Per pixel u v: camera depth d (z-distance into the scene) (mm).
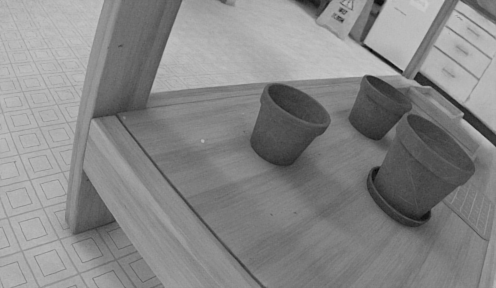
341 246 438
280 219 435
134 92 469
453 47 2492
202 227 377
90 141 449
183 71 1219
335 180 559
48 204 586
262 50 1735
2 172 584
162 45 450
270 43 1885
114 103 455
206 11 1909
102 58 399
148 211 382
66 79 905
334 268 402
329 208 494
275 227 421
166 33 441
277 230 418
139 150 431
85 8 1332
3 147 629
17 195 565
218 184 441
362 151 684
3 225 504
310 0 3869
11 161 615
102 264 547
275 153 511
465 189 768
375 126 729
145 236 397
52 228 553
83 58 1025
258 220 419
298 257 395
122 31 391
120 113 470
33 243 511
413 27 2630
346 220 487
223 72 1343
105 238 591
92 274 523
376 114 714
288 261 384
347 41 2872
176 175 423
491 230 664
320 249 420
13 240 494
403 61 2741
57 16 1181
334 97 857
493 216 721
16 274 452
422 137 597
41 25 1081
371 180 572
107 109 452
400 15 2679
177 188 406
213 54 1445
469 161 529
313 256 405
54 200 600
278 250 392
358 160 646
